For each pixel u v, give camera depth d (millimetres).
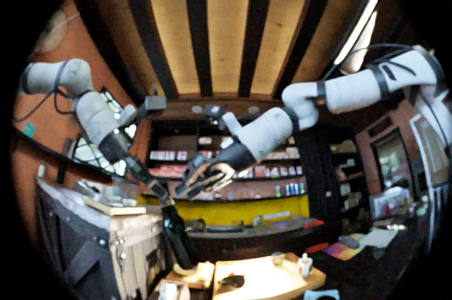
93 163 885
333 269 361
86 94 125
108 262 170
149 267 368
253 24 811
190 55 1342
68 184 495
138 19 582
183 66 1488
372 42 557
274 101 1793
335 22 725
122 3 445
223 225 1887
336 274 310
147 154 1949
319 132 2279
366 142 2372
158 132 2276
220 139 2467
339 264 378
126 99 1393
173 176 1847
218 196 1826
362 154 2522
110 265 167
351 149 2259
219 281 371
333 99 182
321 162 2035
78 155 679
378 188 1835
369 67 118
